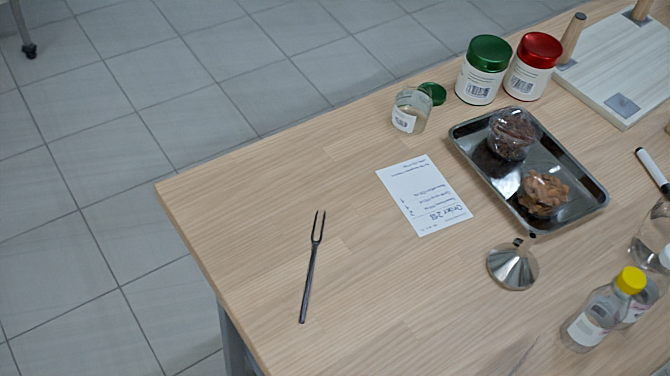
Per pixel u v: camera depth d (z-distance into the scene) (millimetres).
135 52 2432
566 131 1122
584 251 951
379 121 1095
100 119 2185
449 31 2718
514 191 1014
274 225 928
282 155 1021
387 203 976
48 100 2221
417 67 2539
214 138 2178
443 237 943
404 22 2731
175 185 960
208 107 2274
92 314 1711
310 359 797
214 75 2390
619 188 1043
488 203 995
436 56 2597
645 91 1192
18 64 2328
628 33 1315
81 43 2436
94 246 1851
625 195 1034
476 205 990
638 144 1118
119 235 1884
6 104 2190
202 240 899
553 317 871
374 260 904
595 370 824
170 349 1667
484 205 992
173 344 1677
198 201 944
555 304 885
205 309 1752
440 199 990
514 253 884
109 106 2230
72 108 2206
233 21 2620
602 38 1292
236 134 2200
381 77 2478
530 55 1088
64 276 1778
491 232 958
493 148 1056
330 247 911
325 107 2335
